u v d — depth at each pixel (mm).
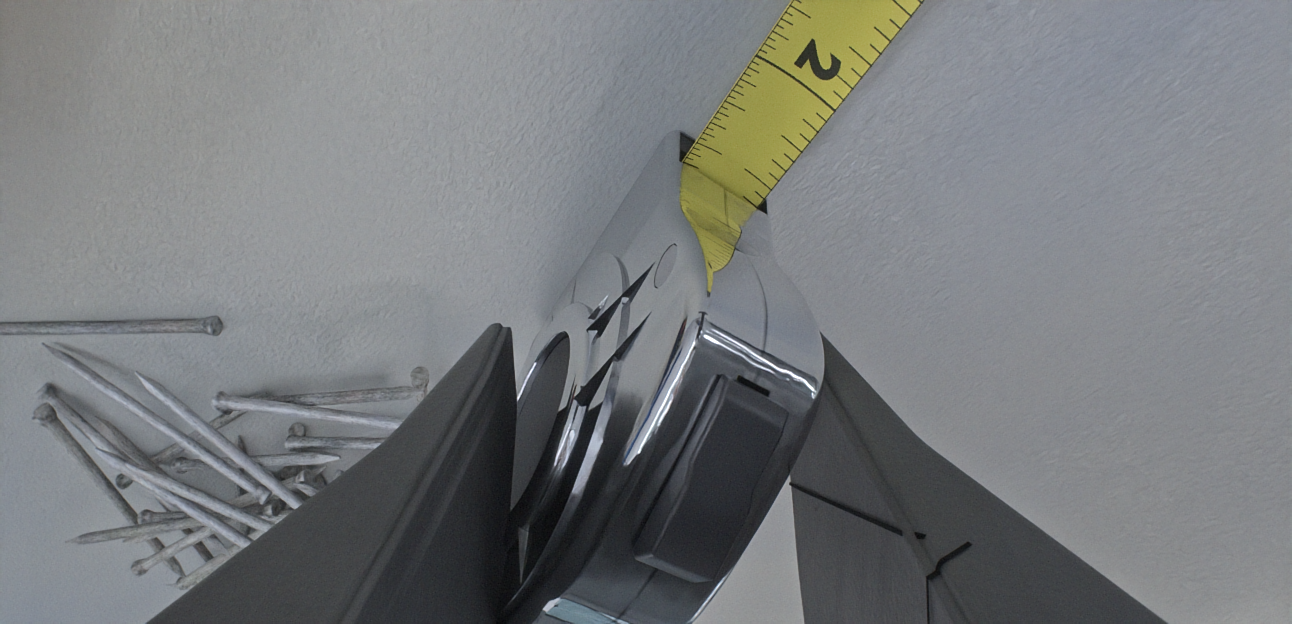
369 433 152
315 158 108
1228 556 142
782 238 111
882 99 95
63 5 96
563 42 94
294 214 116
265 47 97
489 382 82
